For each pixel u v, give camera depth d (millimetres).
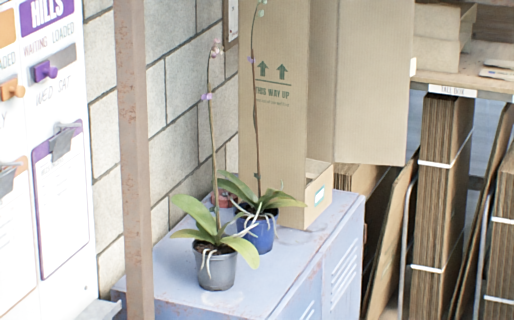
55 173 2305
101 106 2664
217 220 2689
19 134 2167
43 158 2254
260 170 3006
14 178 2162
